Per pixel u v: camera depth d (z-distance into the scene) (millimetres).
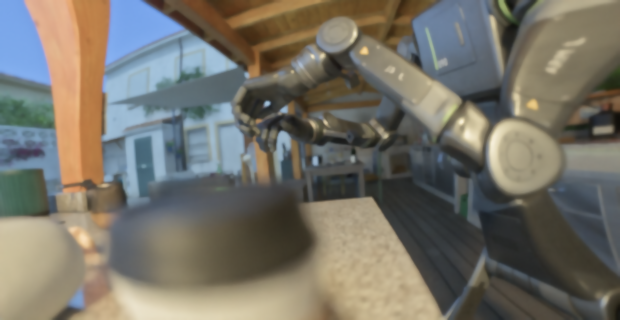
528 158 213
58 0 637
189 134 9163
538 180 206
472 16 370
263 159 3234
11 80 8821
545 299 478
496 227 526
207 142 9163
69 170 665
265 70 3497
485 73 382
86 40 668
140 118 9450
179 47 9071
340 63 410
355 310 177
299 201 64
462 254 1996
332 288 219
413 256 2275
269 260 50
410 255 2313
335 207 541
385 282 213
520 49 248
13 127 6187
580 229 1251
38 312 142
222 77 4164
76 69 642
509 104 245
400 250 279
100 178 765
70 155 661
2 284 130
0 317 131
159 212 67
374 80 347
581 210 1232
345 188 6815
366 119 8295
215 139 9004
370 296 194
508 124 233
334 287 220
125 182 9032
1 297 130
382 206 4443
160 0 1621
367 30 3578
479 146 259
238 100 452
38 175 585
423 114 305
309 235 63
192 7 1565
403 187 5930
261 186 90
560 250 416
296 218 61
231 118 8894
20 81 8985
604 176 1147
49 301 145
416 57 655
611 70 215
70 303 175
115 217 53
